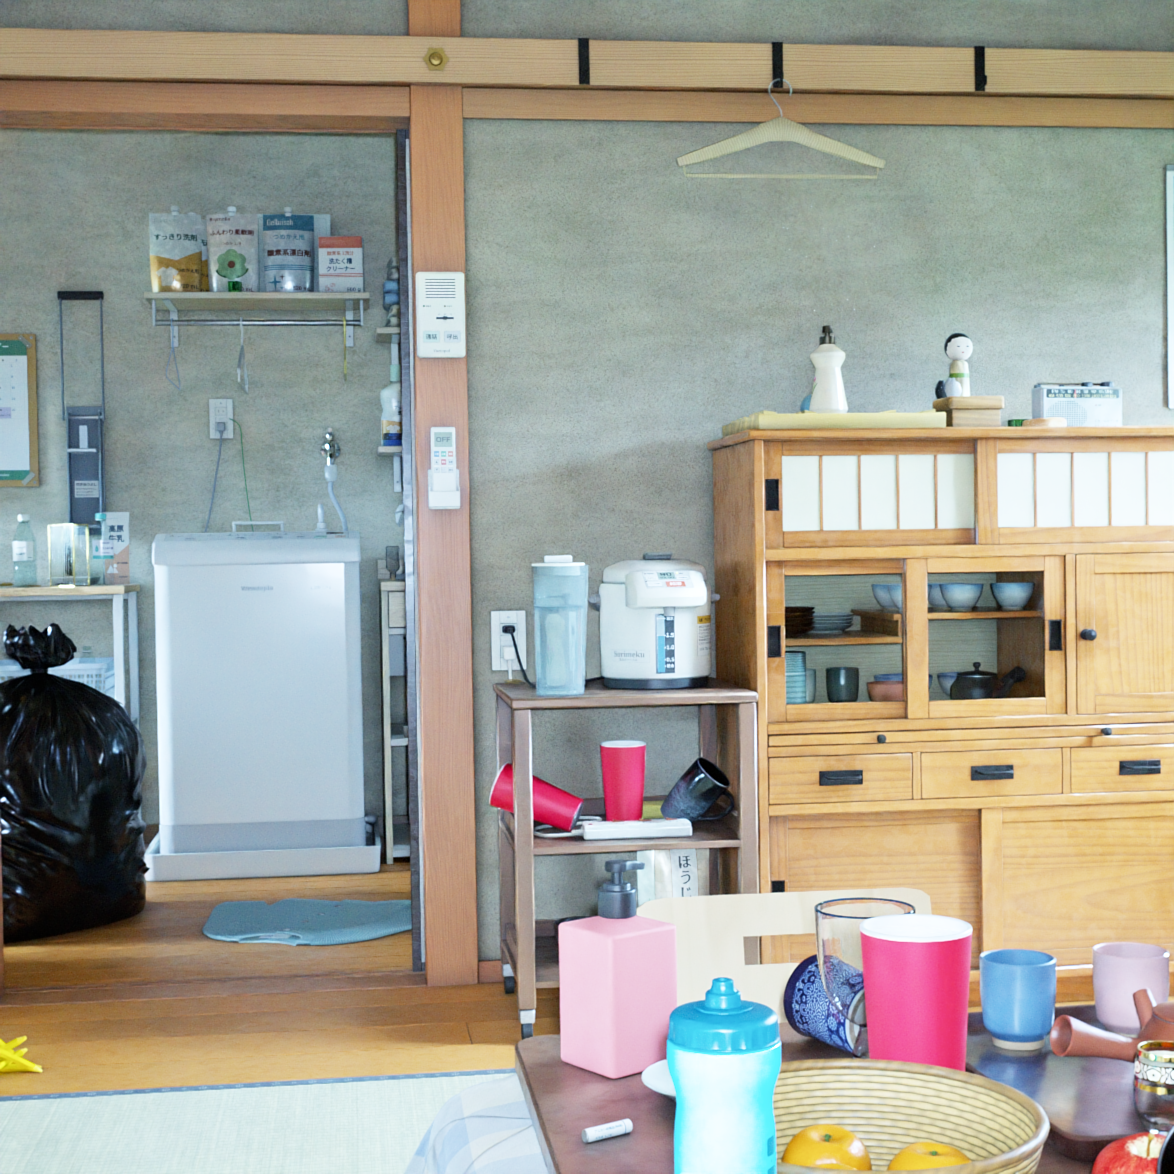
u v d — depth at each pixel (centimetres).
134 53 350.1
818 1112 129.5
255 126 366.8
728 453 352.9
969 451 338.5
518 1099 160.9
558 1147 138.8
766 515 333.6
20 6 351.4
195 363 547.5
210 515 549.0
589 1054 158.3
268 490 551.2
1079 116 379.1
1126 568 340.8
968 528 338.8
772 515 333.7
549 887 368.9
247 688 489.2
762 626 331.7
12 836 408.3
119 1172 258.0
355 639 494.0
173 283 526.6
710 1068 101.9
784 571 334.3
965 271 377.8
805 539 334.7
